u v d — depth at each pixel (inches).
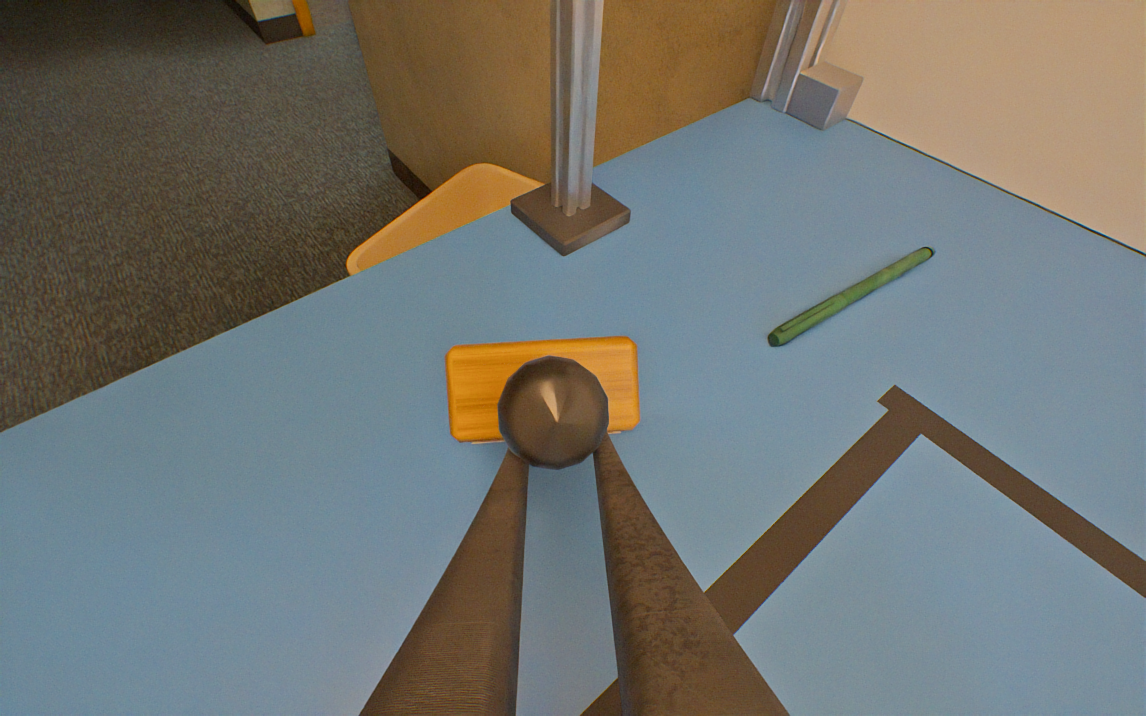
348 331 11.48
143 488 9.13
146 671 7.44
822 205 14.88
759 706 2.91
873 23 16.09
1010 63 14.09
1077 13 12.70
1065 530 9.10
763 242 13.78
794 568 8.56
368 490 9.22
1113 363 11.51
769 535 8.89
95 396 10.27
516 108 41.41
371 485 9.27
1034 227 14.51
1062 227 14.54
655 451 9.85
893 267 12.73
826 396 10.74
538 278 12.69
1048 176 14.64
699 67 26.17
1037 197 15.06
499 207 44.55
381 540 8.68
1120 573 8.66
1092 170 13.87
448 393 6.63
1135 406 10.80
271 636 7.76
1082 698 7.55
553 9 10.19
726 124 17.61
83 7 110.34
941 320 12.18
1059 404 10.78
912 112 16.45
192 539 8.61
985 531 9.05
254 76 92.98
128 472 9.30
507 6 36.09
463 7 40.51
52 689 7.28
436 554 8.56
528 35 35.79
